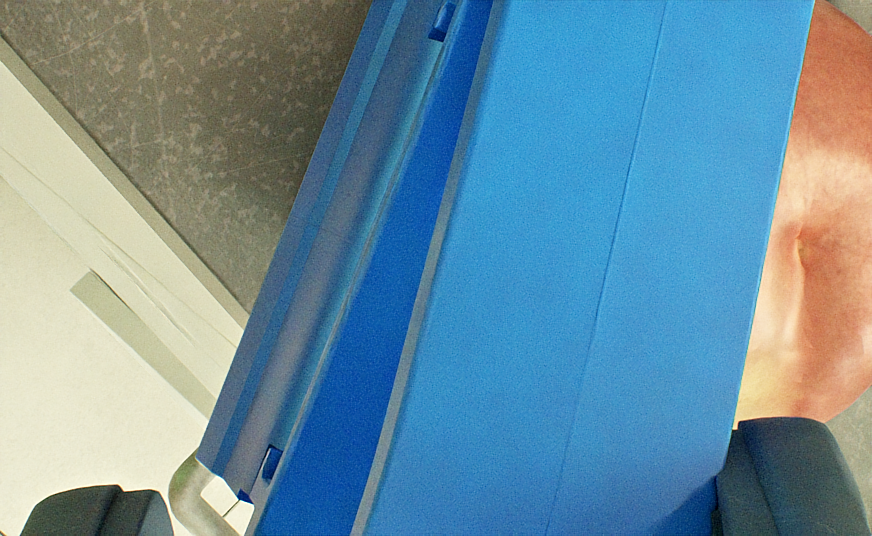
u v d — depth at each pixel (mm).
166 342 745
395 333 179
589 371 159
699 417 162
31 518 169
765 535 150
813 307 315
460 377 155
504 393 156
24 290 1377
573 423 157
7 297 1371
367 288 177
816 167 306
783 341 316
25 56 306
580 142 165
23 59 306
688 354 163
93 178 407
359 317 178
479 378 155
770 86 174
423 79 184
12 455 1419
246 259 342
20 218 1355
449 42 178
